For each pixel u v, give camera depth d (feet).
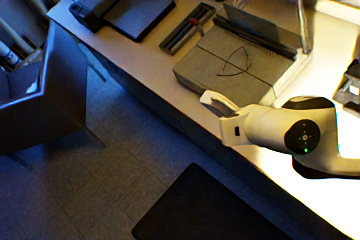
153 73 5.824
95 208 8.569
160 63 5.876
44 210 9.086
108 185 8.752
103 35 6.764
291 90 4.769
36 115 7.916
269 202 7.170
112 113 9.848
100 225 8.298
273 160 4.393
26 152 10.318
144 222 7.888
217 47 5.173
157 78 5.739
